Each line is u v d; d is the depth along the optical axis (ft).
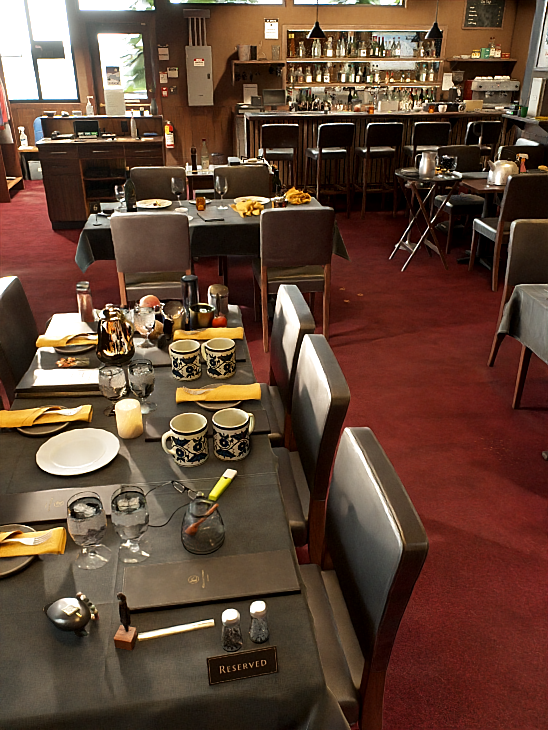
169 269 12.543
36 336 8.922
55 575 4.499
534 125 21.524
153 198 16.653
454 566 7.902
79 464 5.671
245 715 3.661
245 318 15.175
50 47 29.888
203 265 18.891
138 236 12.053
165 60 30.702
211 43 30.640
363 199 23.679
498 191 16.994
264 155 22.602
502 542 8.287
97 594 4.343
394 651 6.787
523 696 6.315
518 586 7.608
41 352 7.806
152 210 14.674
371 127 22.472
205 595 4.281
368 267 18.722
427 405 11.472
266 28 30.634
